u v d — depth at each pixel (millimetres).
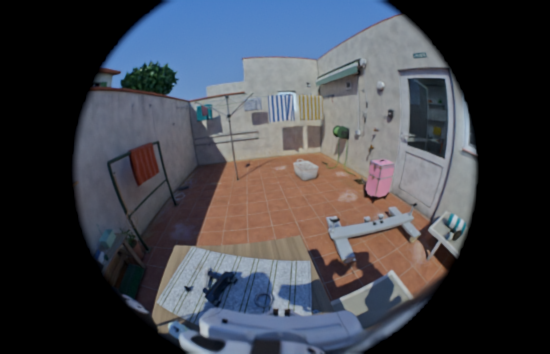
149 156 1568
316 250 1343
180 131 3227
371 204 1938
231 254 535
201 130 4068
